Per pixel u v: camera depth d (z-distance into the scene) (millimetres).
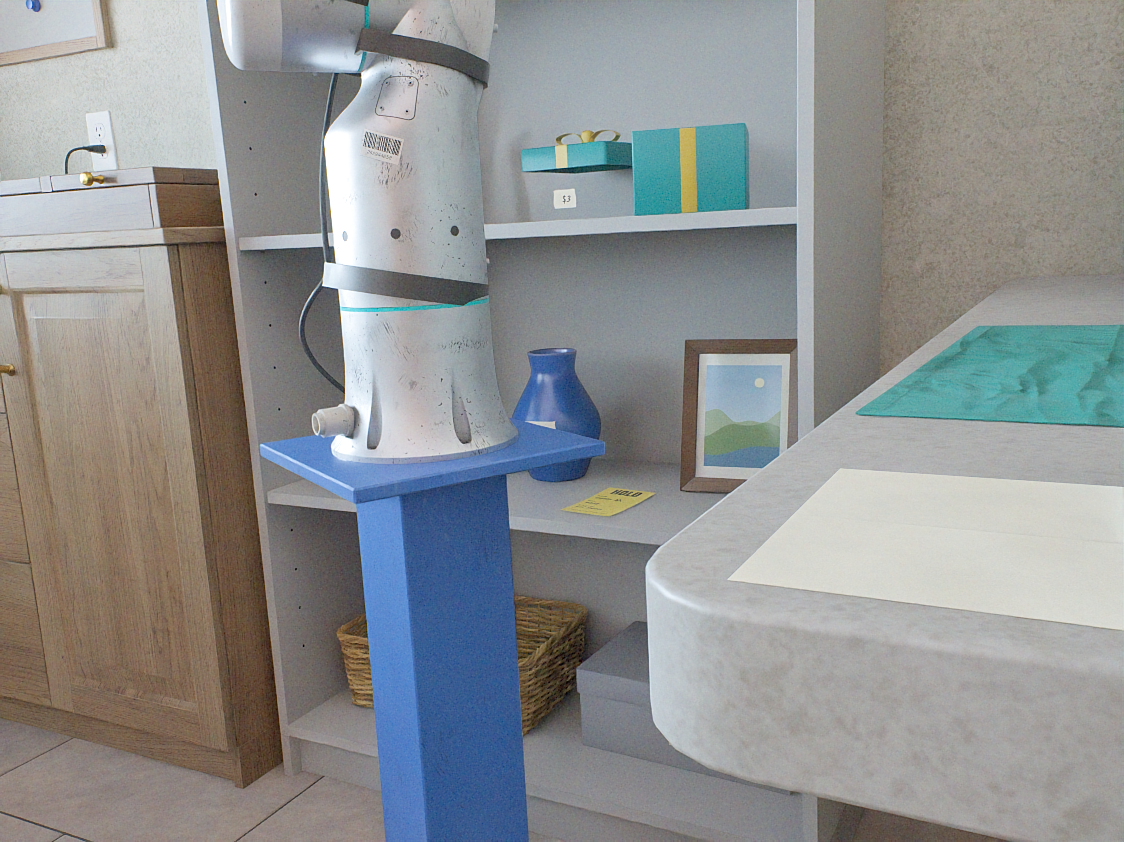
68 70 2075
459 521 844
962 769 223
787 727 240
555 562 1709
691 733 257
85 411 1557
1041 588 245
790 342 1347
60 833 1496
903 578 256
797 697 237
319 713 1625
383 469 778
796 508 323
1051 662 210
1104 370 548
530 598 1719
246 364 1487
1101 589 243
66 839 1480
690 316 1512
